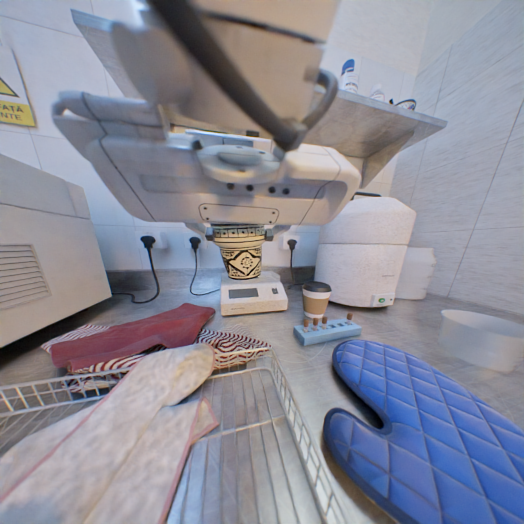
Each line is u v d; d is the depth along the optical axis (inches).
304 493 4.17
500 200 16.63
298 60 2.19
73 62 15.27
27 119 15.34
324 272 17.89
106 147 3.37
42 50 14.64
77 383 6.96
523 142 15.23
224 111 2.51
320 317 14.09
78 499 3.69
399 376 7.00
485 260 17.75
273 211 5.63
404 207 13.72
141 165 3.75
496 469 4.10
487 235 17.54
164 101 2.32
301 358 9.13
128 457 4.57
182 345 9.45
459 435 4.83
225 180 3.91
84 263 13.96
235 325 12.65
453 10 19.38
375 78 22.10
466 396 6.10
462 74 18.87
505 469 4.10
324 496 4.12
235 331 11.78
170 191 4.60
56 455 4.20
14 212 9.44
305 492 4.18
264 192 4.90
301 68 2.29
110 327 12.04
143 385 6.20
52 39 14.60
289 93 2.48
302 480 4.39
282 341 10.71
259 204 5.26
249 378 7.71
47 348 9.32
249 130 2.92
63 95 2.89
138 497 3.93
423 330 12.38
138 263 21.35
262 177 3.97
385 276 14.96
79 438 4.61
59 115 3.19
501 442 4.67
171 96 2.29
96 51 11.25
